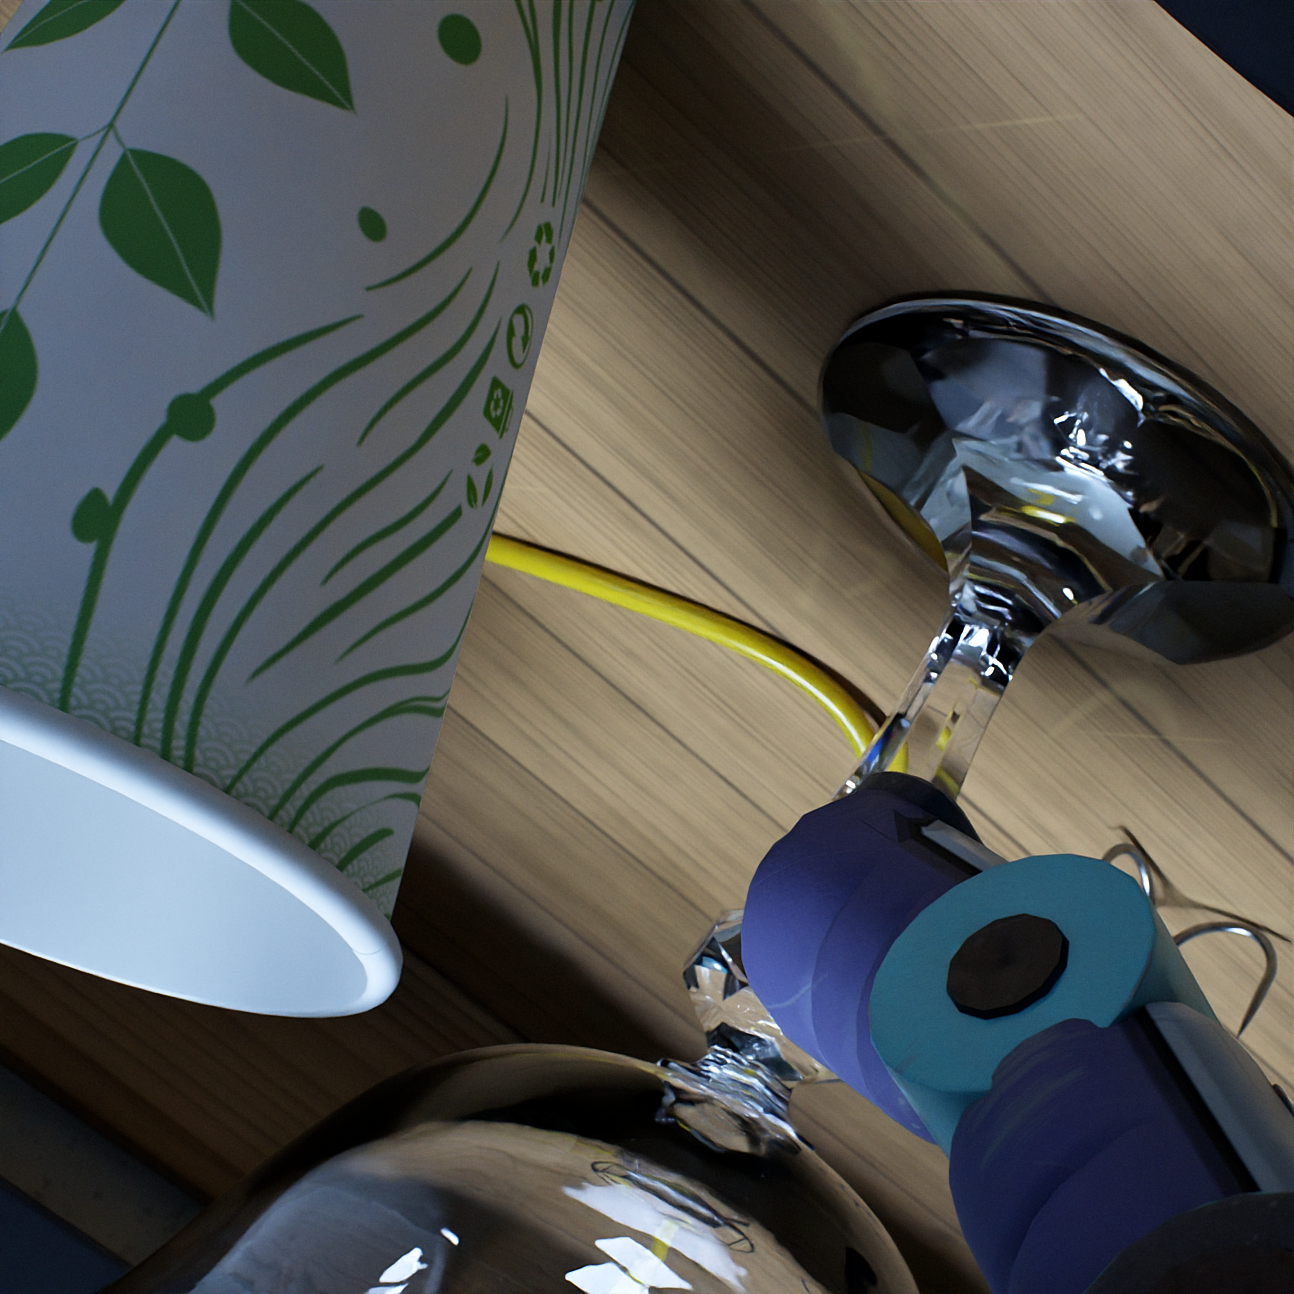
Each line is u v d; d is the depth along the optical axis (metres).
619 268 0.349
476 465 0.264
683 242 0.337
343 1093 0.607
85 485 0.233
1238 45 0.183
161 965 0.292
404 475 0.253
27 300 0.240
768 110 0.307
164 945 0.292
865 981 0.149
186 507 0.236
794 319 0.340
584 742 0.479
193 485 0.237
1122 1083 0.132
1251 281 0.293
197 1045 0.589
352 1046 0.609
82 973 0.577
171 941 0.292
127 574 0.232
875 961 0.149
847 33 0.290
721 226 0.331
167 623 0.233
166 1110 0.584
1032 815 0.422
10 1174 0.580
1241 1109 0.131
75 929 0.294
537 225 0.272
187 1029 0.588
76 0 0.261
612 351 0.366
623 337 0.362
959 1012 0.141
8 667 0.226
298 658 0.241
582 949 0.568
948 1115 0.140
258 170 0.249
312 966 0.280
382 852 0.253
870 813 0.158
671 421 0.374
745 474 0.377
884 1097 0.149
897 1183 0.599
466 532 0.264
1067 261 0.305
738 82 0.306
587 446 0.391
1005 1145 0.134
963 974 0.142
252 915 0.289
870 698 0.415
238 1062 0.594
